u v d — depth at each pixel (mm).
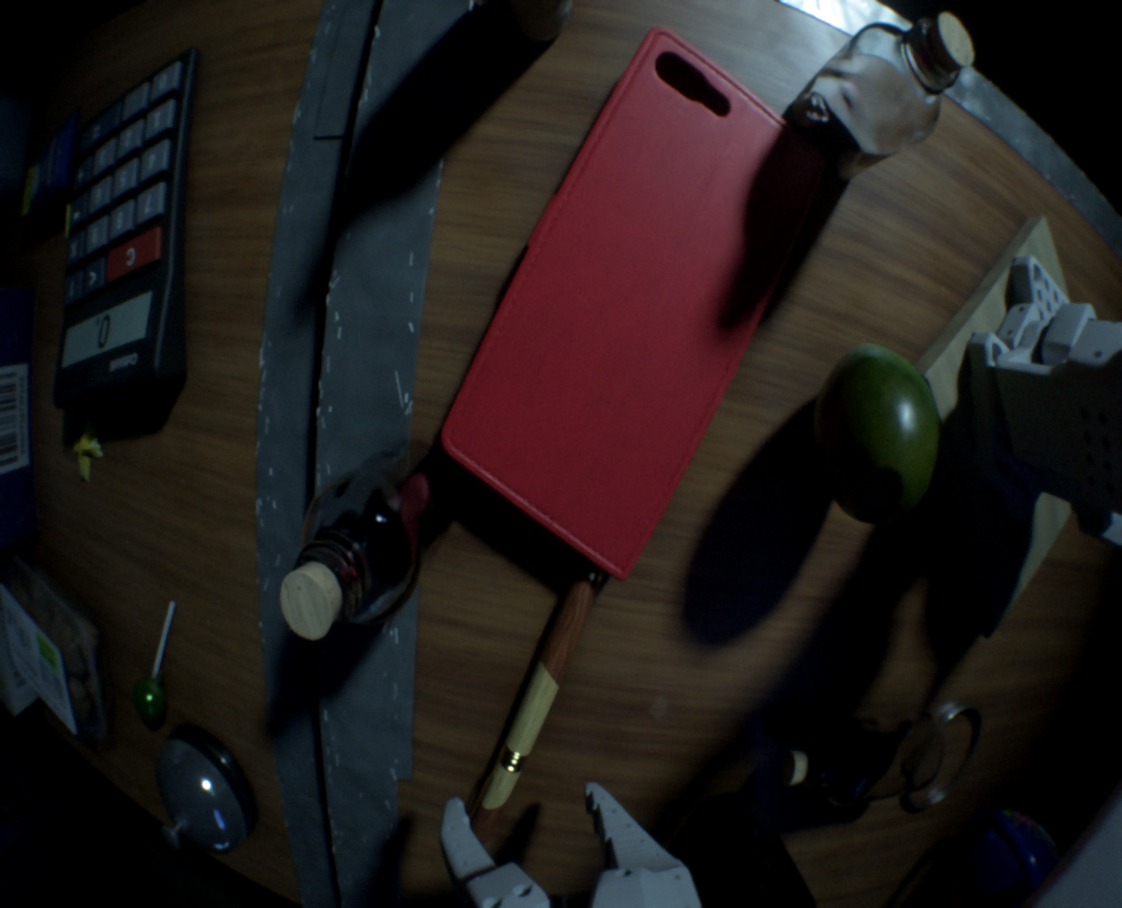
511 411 189
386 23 184
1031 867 139
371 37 204
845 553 210
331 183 218
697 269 178
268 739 269
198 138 216
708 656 220
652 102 170
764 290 178
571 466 191
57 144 191
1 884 947
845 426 146
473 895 123
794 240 175
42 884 1279
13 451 228
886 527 207
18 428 232
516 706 228
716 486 209
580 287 182
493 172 195
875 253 189
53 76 206
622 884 121
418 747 235
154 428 243
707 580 215
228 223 223
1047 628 210
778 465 206
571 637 209
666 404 186
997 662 215
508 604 221
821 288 194
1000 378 145
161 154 200
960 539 198
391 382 209
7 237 229
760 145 169
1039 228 160
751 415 204
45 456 254
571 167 176
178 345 223
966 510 186
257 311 230
